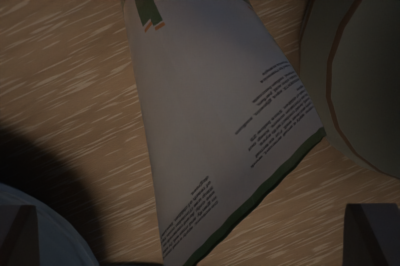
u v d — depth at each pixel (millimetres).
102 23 429
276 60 325
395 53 415
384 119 433
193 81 340
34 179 465
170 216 333
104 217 482
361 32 414
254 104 322
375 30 413
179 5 356
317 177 488
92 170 467
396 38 412
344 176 490
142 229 489
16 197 428
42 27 426
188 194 329
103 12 426
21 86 439
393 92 424
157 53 354
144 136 462
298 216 499
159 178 343
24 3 419
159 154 345
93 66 439
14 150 456
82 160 464
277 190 488
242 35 338
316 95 438
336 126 441
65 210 477
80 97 446
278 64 323
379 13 410
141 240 493
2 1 417
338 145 455
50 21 425
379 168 455
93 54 436
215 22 345
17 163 460
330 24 418
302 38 431
